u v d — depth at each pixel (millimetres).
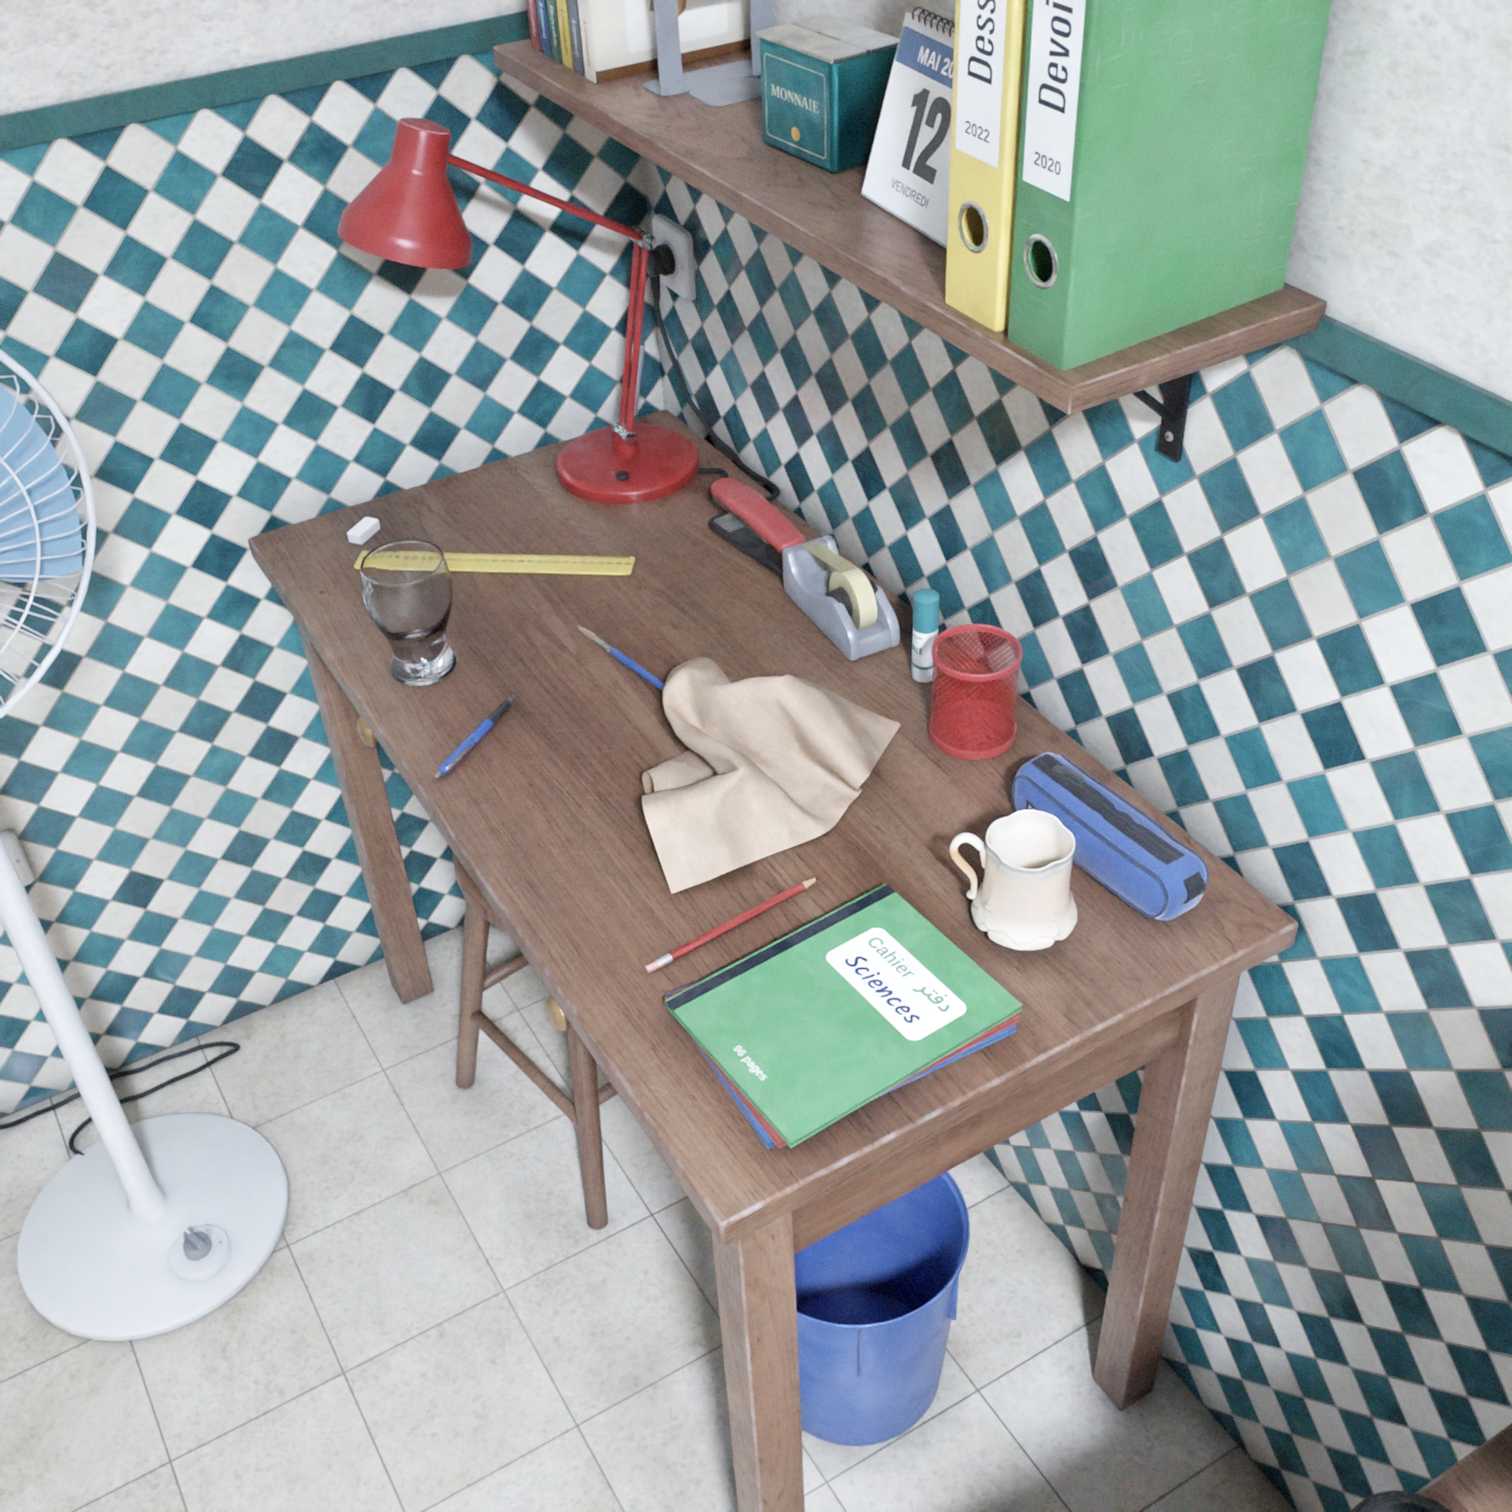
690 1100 1243
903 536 1722
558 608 1762
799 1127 1193
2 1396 1889
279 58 1671
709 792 1417
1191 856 1348
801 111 1333
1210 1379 1790
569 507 1924
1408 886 1249
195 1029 2294
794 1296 1314
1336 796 1283
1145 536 1375
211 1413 1862
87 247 1673
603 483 1927
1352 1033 1369
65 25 1557
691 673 1525
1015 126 1016
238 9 1627
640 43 1541
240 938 2249
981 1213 2026
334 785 2193
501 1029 2288
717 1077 1259
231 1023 2317
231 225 1735
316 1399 1870
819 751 1475
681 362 2044
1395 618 1164
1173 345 1072
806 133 1339
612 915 1399
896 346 1604
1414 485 1107
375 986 2361
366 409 1926
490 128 1823
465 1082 2200
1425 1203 1365
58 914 2079
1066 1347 1883
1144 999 1302
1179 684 1405
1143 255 1037
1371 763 1237
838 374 1720
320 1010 2329
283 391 1862
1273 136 1049
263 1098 2211
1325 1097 1432
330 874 2270
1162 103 979
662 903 1408
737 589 1776
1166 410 1275
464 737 1596
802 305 1734
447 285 1896
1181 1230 1638
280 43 1664
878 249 1213
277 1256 2019
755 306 1825
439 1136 2150
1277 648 1282
